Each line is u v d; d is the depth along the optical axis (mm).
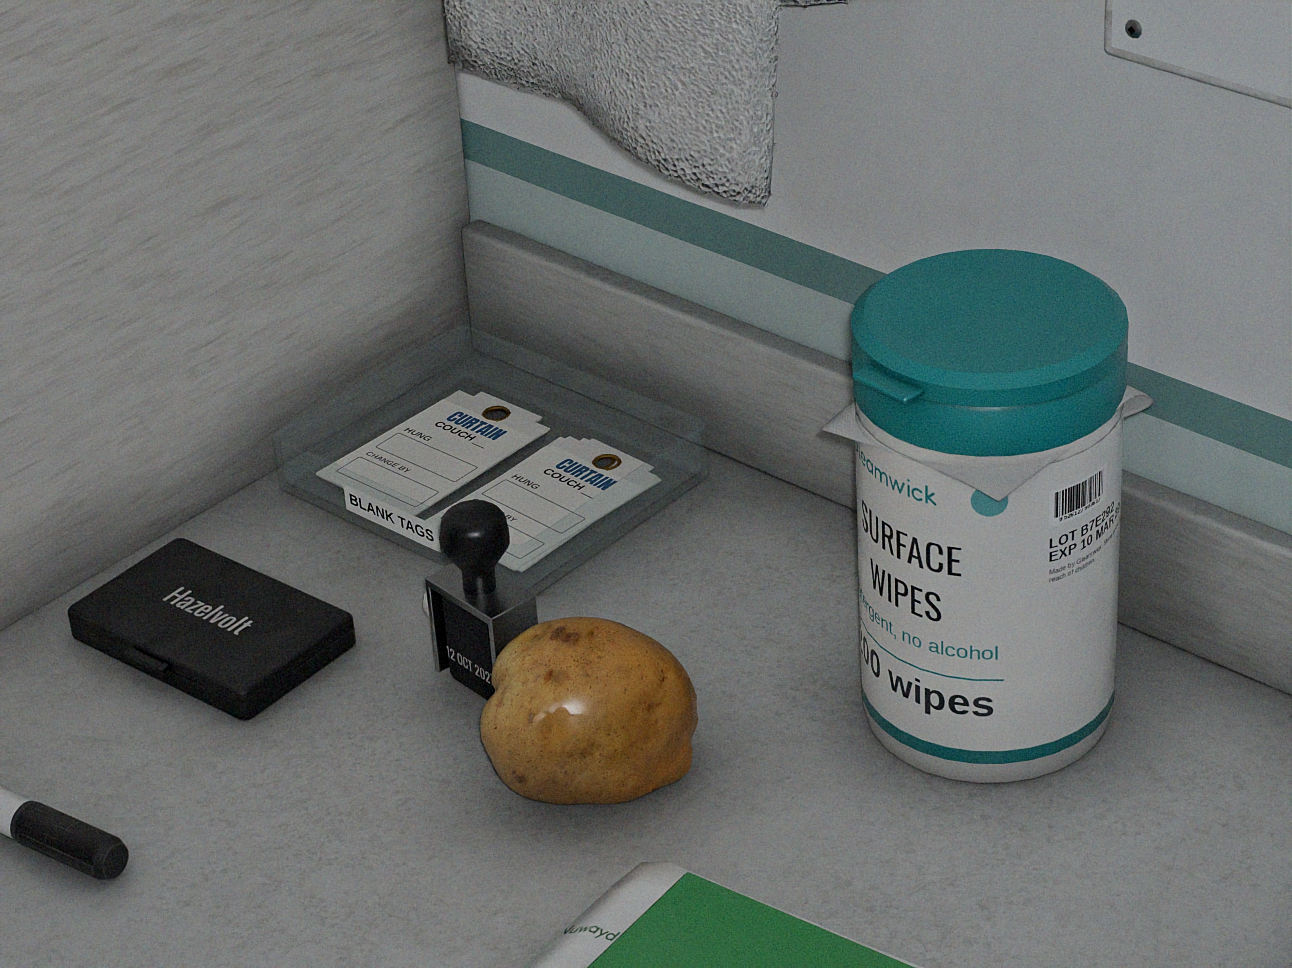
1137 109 1210
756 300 1412
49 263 1328
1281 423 1232
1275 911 1164
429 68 1466
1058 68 1228
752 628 1336
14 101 1285
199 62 1355
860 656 1315
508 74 1346
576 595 1365
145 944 1185
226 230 1401
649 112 1259
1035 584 1184
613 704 1202
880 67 1294
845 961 1067
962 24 1253
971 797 1231
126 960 1178
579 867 1209
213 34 1356
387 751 1278
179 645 1322
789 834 1219
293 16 1388
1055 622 1197
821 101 1327
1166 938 1155
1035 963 1148
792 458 1419
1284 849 1194
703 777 1252
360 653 1337
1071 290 1186
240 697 1293
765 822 1226
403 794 1254
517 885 1202
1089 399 1151
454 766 1267
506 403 1494
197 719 1304
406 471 1447
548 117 1454
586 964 1087
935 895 1183
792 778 1248
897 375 1149
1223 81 1161
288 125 1409
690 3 1221
